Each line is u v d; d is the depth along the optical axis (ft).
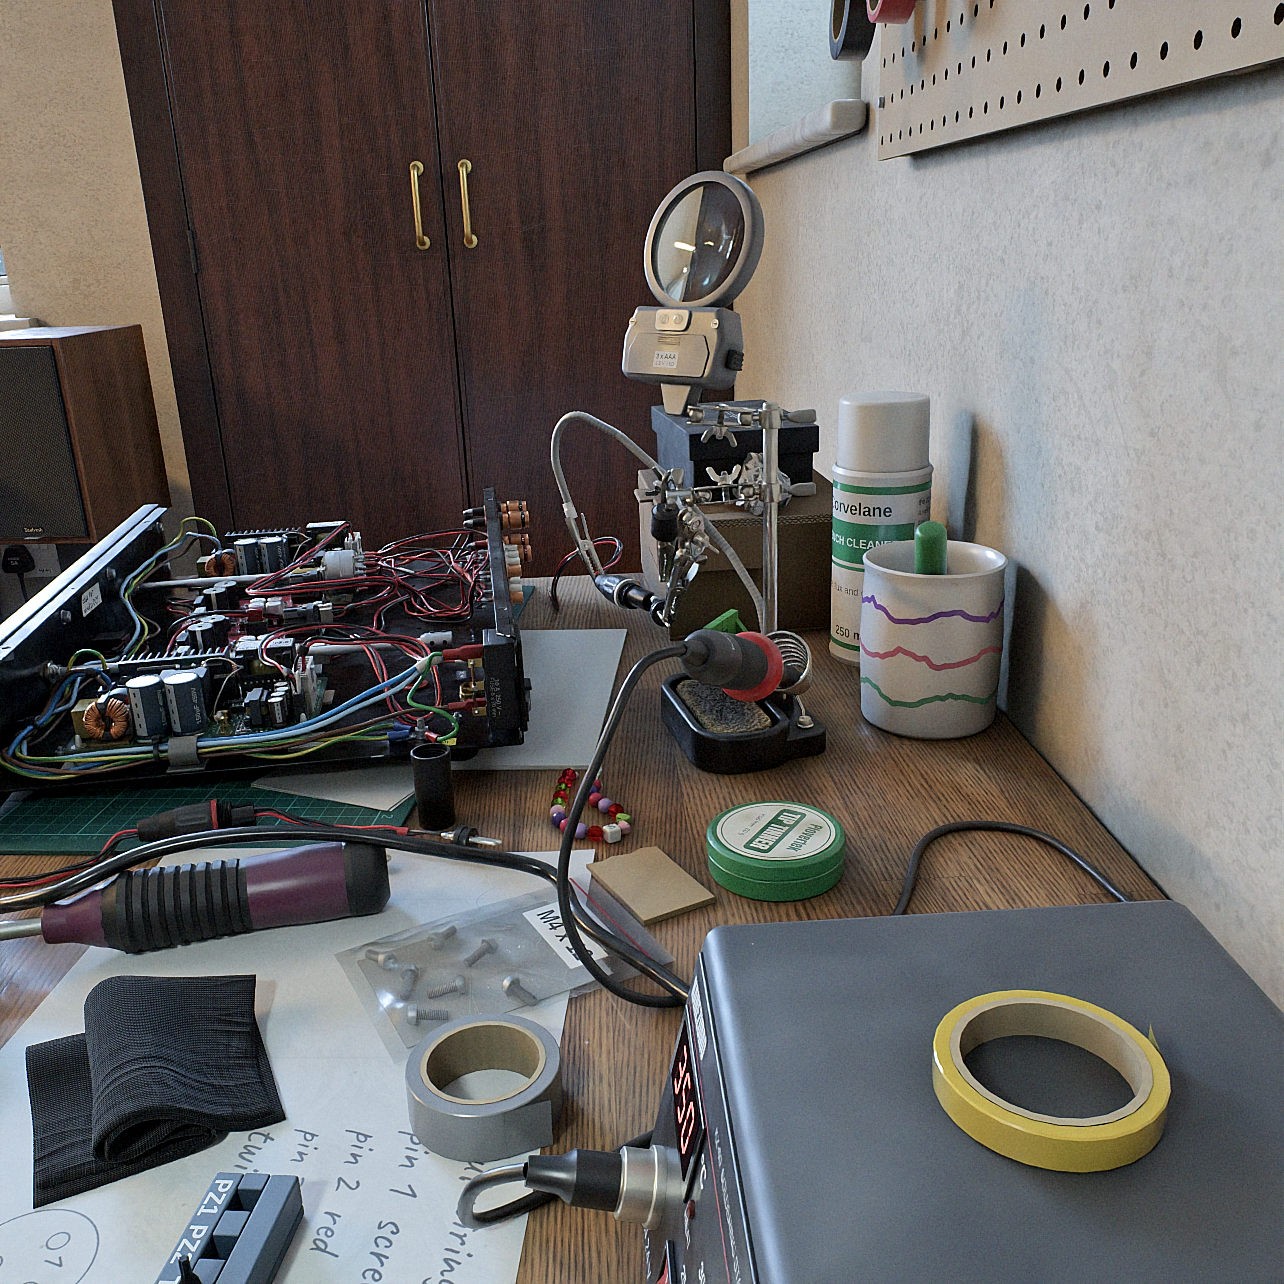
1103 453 1.826
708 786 2.048
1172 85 1.417
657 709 2.388
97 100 6.437
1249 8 1.246
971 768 2.078
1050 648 2.081
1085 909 1.067
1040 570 2.110
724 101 5.957
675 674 2.370
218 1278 1.046
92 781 1.974
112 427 6.064
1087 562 1.906
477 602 2.871
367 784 2.073
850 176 3.433
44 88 6.406
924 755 2.135
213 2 5.706
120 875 1.607
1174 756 1.646
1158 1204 0.746
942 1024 0.877
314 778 2.104
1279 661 1.379
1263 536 1.400
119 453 6.130
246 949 1.621
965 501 2.518
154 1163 1.239
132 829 1.874
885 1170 0.781
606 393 6.403
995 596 2.132
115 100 6.442
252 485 6.473
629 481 6.566
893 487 2.429
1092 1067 0.868
